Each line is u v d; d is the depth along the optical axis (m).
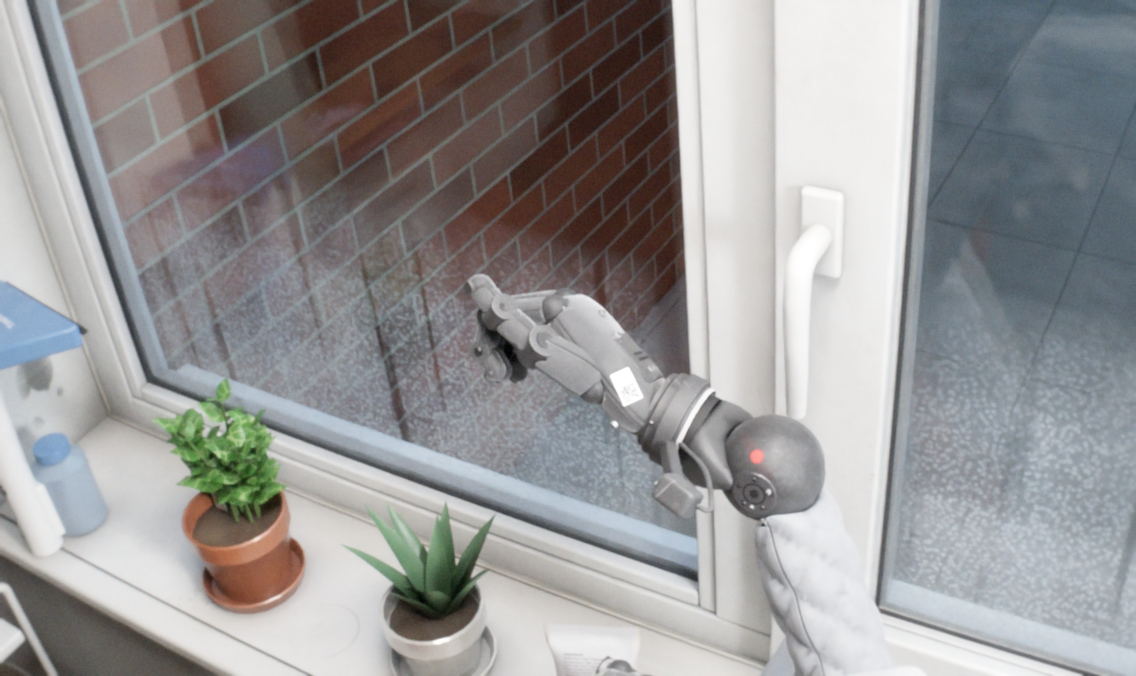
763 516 0.819
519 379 0.900
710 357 0.998
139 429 1.539
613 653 1.000
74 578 1.331
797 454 0.807
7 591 1.429
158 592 1.309
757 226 0.905
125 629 1.415
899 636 1.048
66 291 1.458
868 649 0.845
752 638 1.167
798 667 0.859
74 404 1.515
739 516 1.082
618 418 0.838
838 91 0.789
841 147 0.811
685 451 0.823
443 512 1.180
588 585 1.248
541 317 0.844
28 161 1.350
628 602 1.231
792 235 0.869
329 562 1.334
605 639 0.999
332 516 1.393
